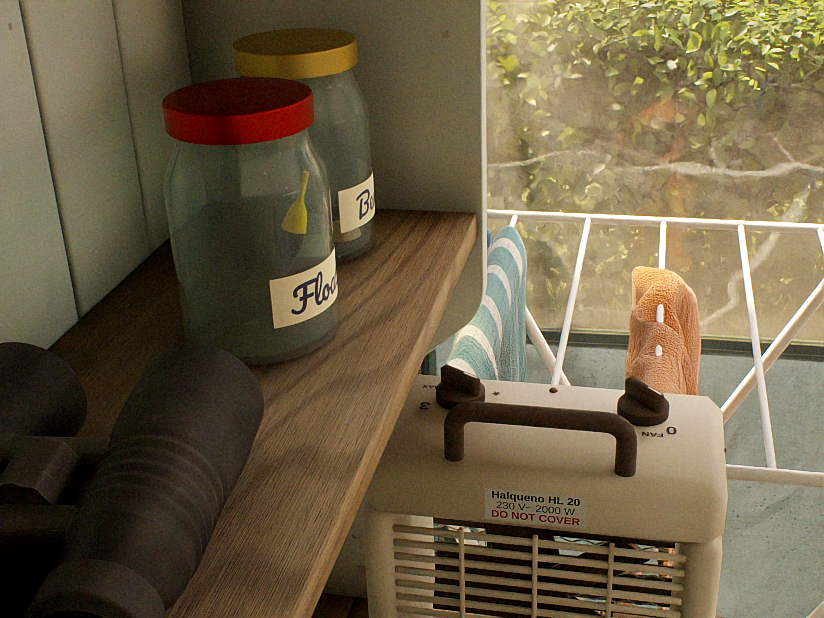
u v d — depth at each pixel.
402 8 0.688
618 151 3.727
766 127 3.718
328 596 0.913
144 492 0.376
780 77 3.491
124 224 0.655
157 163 0.693
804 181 3.715
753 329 1.084
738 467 0.867
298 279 0.537
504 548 0.710
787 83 3.487
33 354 0.458
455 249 0.681
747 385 1.397
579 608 0.719
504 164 3.684
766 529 1.648
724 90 3.335
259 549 0.421
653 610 0.661
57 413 0.448
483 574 0.735
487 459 0.649
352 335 0.580
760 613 1.715
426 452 0.658
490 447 0.661
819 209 3.579
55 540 0.372
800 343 1.506
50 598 0.338
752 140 3.695
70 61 0.583
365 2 0.691
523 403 0.706
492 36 3.771
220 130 0.501
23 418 0.430
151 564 0.361
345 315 0.602
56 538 0.372
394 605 0.703
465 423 0.639
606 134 3.790
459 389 0.705
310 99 0.525
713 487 0.621
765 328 4.049
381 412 0.509
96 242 0.623
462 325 0.777
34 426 0.433
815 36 3.336
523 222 3.947
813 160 3.515
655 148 3.772
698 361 1.262
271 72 0.610
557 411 0.623
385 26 0.695
